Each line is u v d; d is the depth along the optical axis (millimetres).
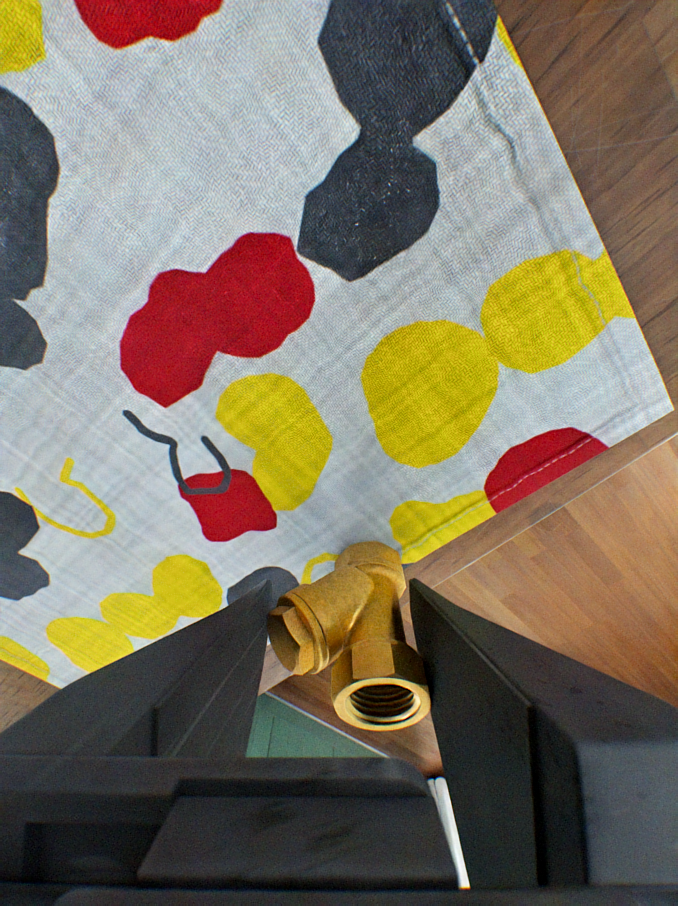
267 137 79
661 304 94
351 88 75
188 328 99
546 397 106
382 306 95
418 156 80
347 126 78
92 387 107
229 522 131
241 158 81
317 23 70
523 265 90
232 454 117
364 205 85
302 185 83
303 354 102
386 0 69
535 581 1369
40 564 143
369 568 123
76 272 93
